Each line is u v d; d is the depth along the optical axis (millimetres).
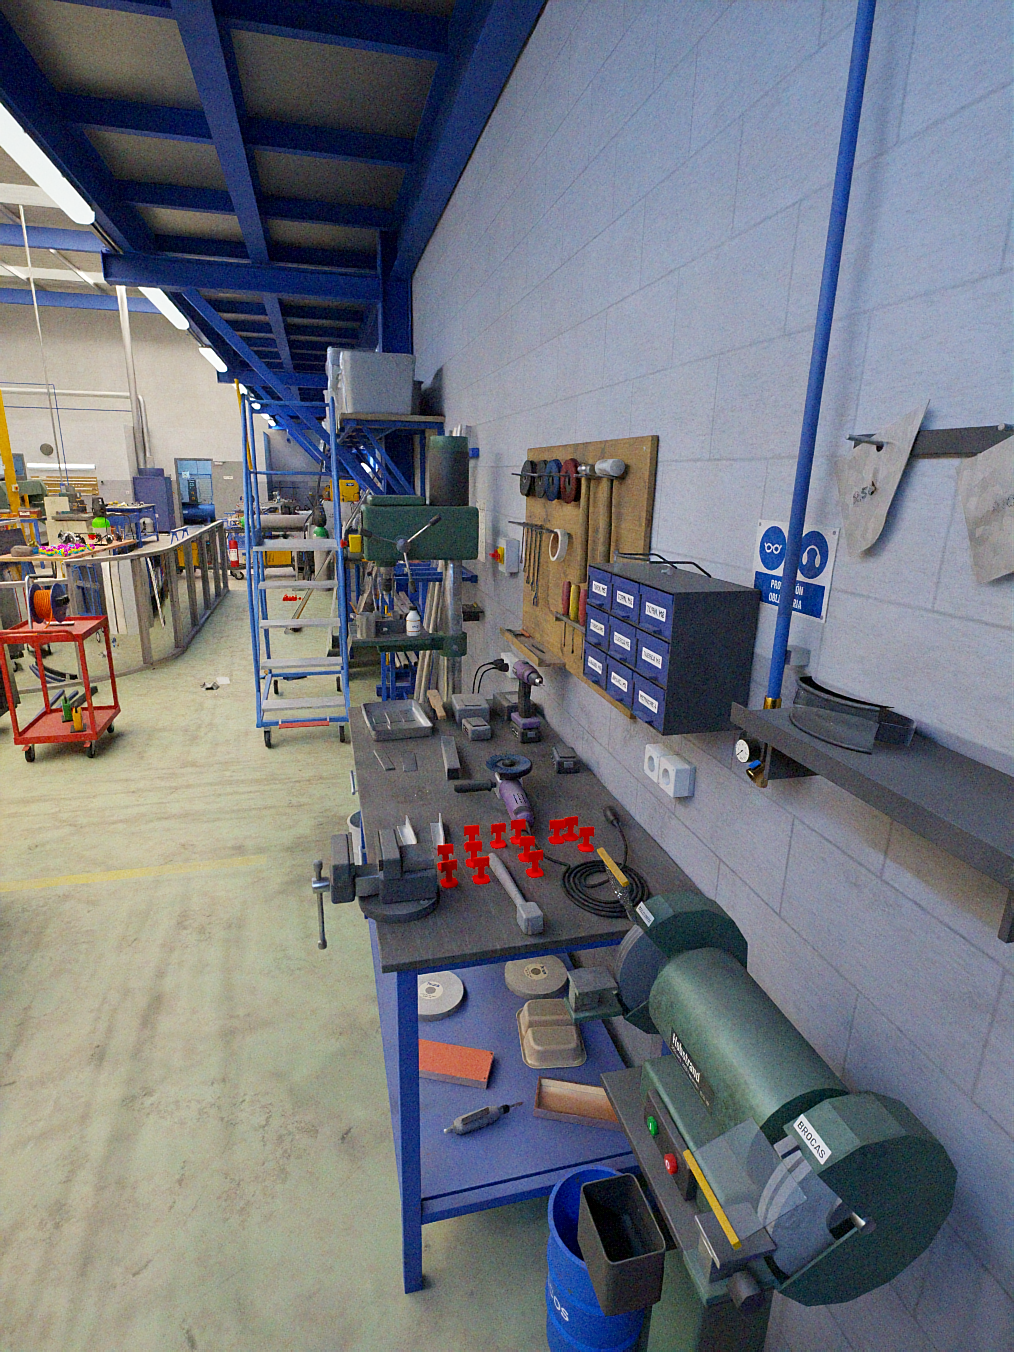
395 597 5388
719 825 1454
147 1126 1943
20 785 4003
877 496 975
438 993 2118
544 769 2133
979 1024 882
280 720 4584
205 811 3739
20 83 3172
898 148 935
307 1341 1469
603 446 1885
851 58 935
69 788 3977
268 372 5295
